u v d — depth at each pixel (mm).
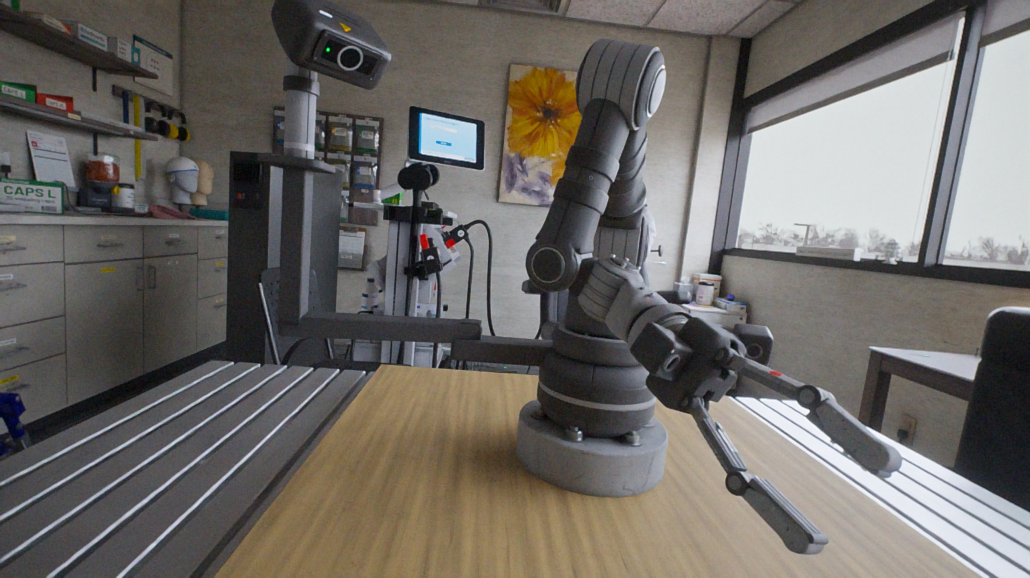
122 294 2288
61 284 1955
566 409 494
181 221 2631
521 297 3792
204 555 370
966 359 1473
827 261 2586
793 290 2869
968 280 1820
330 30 412
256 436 569
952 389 1261
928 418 1946
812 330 2674
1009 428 802
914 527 506
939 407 1904
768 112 3378
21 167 2345
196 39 3415
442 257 2517
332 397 712
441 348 3059
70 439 522
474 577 349
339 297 3707
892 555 423
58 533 379
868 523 472
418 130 2427
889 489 587
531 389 778
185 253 2770
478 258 3733
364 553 363
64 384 2010
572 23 3555
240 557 347
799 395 230
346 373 826
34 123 2392
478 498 451
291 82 470
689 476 534
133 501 427
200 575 365
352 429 571
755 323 3240
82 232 2034
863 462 202
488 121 3607
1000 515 549
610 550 394
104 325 2196
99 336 2172
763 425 715
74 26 2384
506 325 3814
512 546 387
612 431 491
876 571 399
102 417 580
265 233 1929
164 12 3226
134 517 418
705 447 616
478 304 3779
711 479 531
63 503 415
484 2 3408
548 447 488
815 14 2854
